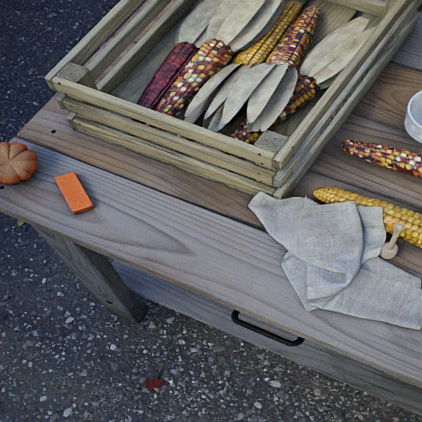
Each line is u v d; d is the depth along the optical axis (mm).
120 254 1045
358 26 1137
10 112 2235
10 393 1810
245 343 1836
